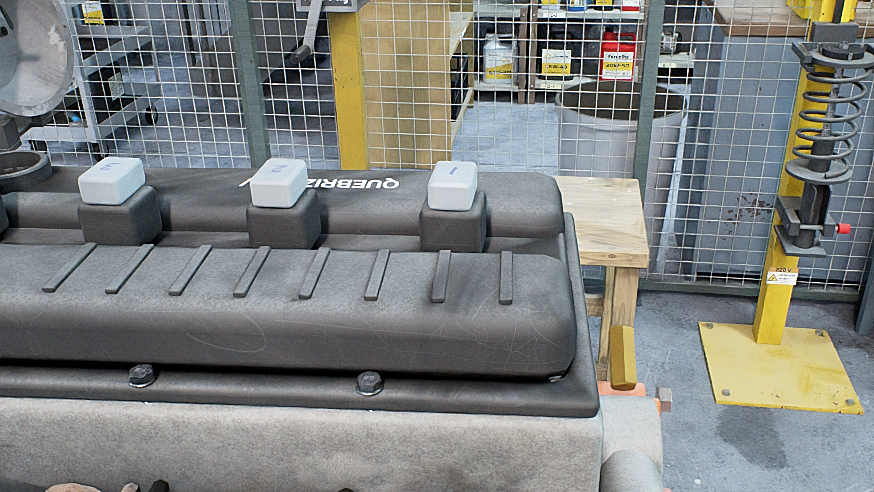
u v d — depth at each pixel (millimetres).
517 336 355
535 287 370
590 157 2576
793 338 2460
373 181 478
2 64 1977
